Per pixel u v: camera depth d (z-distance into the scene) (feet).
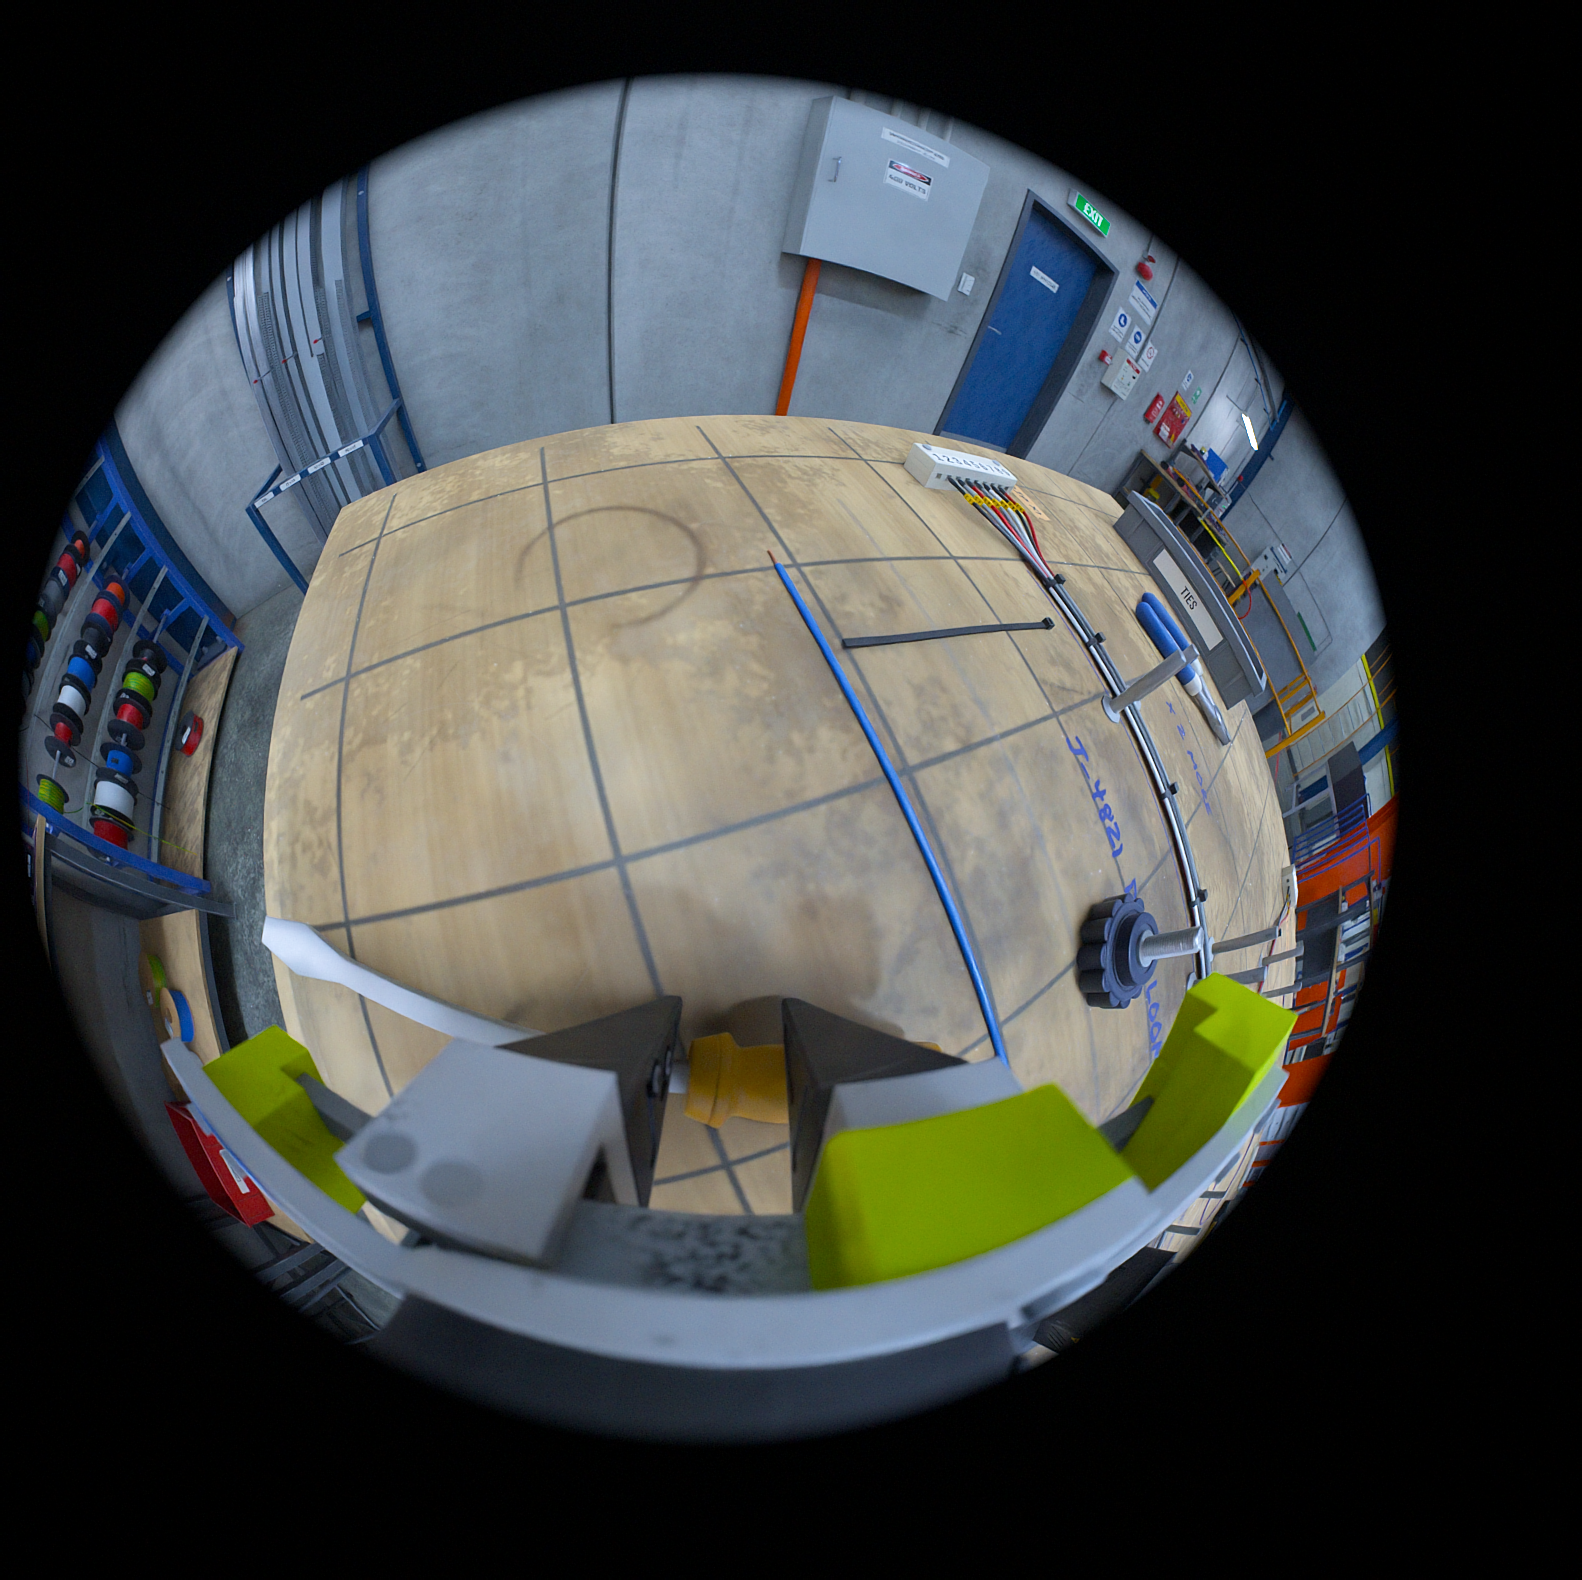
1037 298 2.452
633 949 0.368
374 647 0.466
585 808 0.415
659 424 0.733
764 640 0.513
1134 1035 0.332
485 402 3.451
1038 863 0.432
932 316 3.211
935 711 0.499
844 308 3.218
